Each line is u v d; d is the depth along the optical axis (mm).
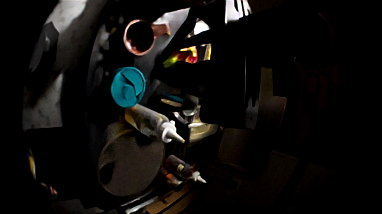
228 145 882
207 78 90
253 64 104
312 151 590
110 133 335
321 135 549
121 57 303
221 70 92
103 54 257
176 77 100
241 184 860
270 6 634
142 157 462
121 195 398
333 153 481
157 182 576
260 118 766
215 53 89
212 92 84
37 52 78
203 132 839
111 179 354
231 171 907
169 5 300
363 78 232
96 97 276
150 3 299
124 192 409
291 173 658
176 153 646
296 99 656
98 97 281
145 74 388
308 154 602
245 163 822
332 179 443
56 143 618
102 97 291
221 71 92
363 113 272
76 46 243
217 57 87
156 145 511
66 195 527
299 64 622
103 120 308
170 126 299
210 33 146
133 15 277
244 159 826
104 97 296
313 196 523
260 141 769
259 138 772
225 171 934
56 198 329
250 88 92
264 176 767
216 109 79
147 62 380
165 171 608
